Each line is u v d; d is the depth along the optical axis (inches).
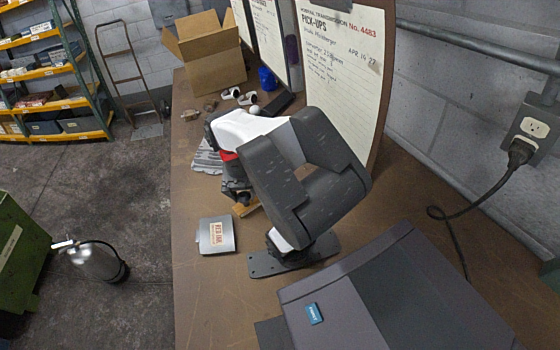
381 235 5.03
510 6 4.78
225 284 7.51
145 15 88.75
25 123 71.76
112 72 90.09
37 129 72.97
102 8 86.20
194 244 12.23
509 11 4.86
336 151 5.83
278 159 5.92
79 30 82.27
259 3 23.14
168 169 58.20
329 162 5.67
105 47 88.36
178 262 10.19
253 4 25.44
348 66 10.10
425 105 12.70
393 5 6.50
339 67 10.98
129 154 67.41
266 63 26.10
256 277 7.58
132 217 39.60
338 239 8.83
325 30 11.83
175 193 19.30
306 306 3.21
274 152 6.11
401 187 10.34
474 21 7.79
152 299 15.46
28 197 40.72
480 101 6.63
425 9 12.77
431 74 12.27
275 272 7.64
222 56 39.92
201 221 14.57
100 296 14.45
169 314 12.45
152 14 84.16
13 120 72.50
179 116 35.05
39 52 76.61
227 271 8.81
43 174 54.27
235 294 6.45
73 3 83.77
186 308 5.52
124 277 19.69
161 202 45.03
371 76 8.29
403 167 12.27
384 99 7.43
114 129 84.37
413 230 4.34
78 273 18.84
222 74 40.36
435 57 11.86
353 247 7.41
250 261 9.30
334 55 11.32
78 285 15.80
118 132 81.88
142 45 90.19
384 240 4.63
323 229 3.90
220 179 20.44
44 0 82.34
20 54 83.42
